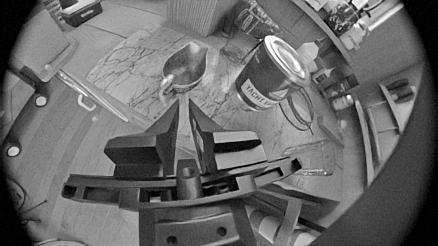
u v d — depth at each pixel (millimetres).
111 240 533
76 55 136
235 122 217
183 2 191
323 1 178
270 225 436
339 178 322
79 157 637
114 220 611
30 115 433
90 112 771
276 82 155
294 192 566
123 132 864
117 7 204
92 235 476
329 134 338
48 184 420
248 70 187
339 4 163
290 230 300
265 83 168
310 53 260
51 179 449
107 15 185
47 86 575
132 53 185
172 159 88
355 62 306
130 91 167
